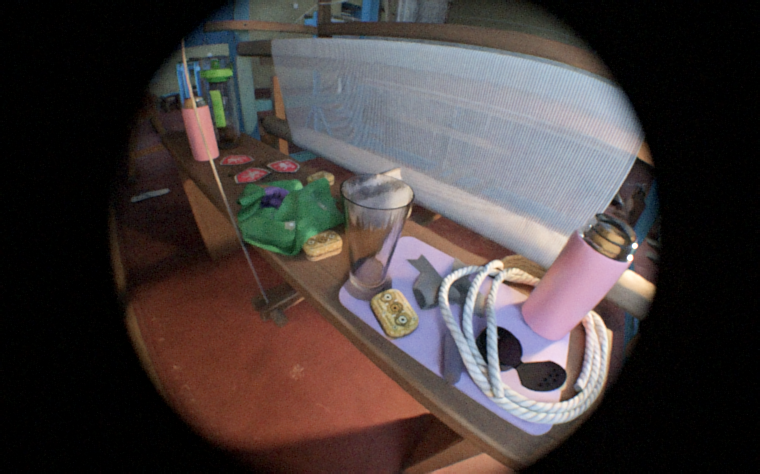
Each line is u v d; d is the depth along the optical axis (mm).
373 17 1519
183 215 1268
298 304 920
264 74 4606
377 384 721
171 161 1812
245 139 762
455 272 349
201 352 714
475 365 233
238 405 614
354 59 653
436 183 716
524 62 415
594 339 283
